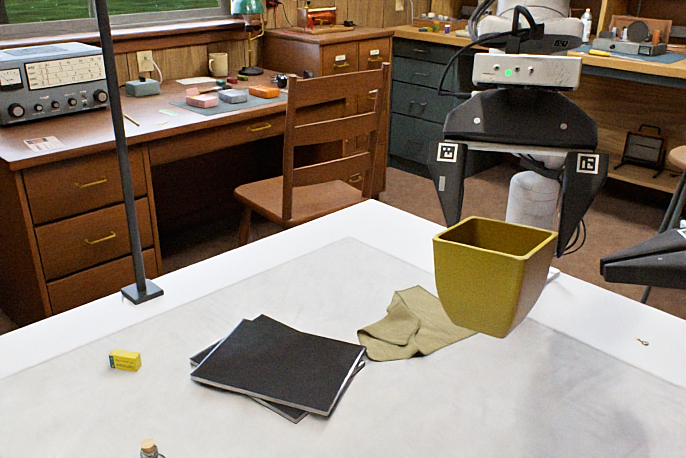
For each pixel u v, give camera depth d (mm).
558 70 535
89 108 2250
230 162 3135
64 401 928
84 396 939
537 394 955
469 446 856
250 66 2926
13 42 2323
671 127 3311
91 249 2063
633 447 857
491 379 986
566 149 593
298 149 2997
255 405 925
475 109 604
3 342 1062
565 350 1058
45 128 2077
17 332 1089
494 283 532
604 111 3538
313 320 1132
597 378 992
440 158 609
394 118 3860
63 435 866
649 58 2784
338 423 893
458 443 860
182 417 901
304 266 1317
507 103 598
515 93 580
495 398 946
